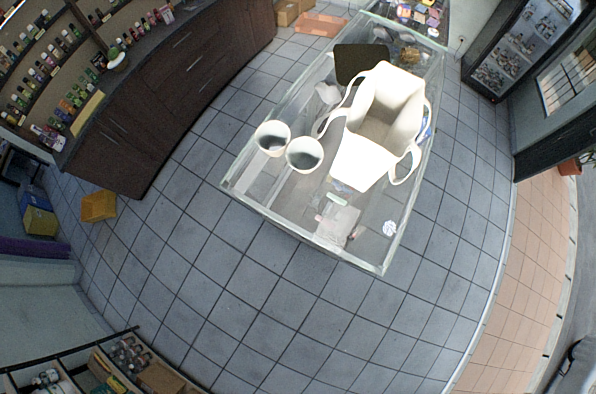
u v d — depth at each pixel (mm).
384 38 729
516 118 1640
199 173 1561
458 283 1268
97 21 626
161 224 1431
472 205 1464
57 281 952
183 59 1163
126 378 635
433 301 1239
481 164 1586
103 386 536
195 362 1098
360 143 355
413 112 391
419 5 900
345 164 441
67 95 676
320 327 1216
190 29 1055
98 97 786
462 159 1600
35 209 1118
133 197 1321
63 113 697
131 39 953
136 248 1363
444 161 1591
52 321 641
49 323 603
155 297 1248
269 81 1845
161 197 1499
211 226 1433
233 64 1669
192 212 1464
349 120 367
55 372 304
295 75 1867
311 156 542
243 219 1451
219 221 1445
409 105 409
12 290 460
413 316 1213
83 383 467
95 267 1283
